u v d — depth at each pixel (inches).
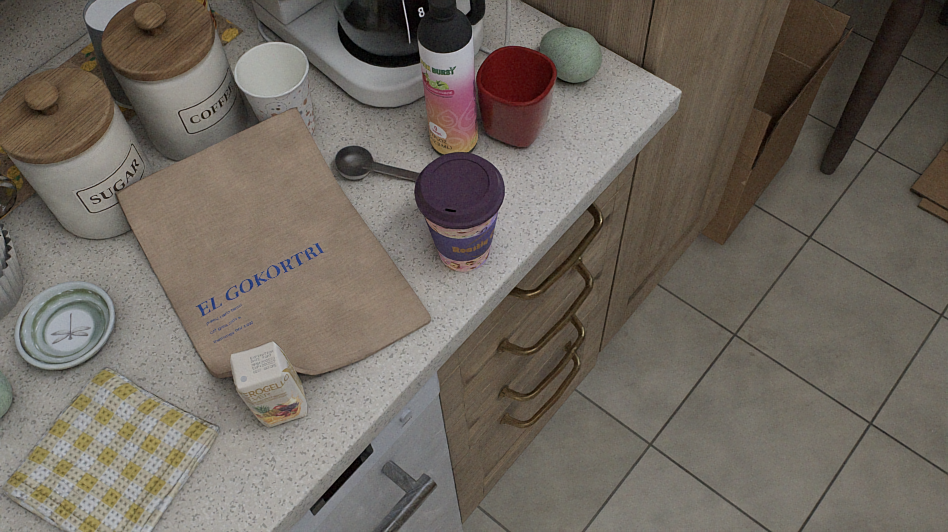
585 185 38.27
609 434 70.22
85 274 36.89
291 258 36.74
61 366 33.78
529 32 42.89
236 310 35.57
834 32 70.50
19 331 34.65
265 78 39.21
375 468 39.86
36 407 33.97
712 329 74.49
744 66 54.78
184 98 36.14
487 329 42.98
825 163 80.89
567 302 51.80
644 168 48.86
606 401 71.61
